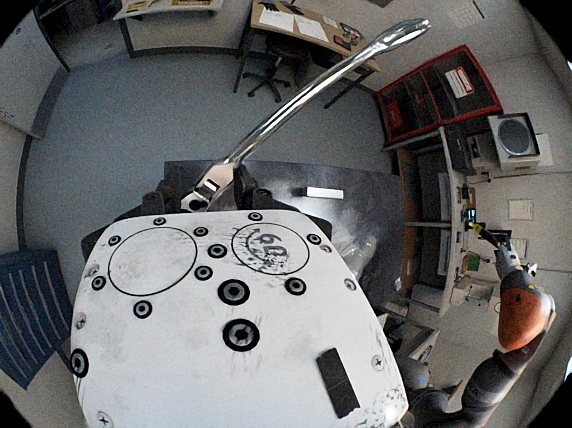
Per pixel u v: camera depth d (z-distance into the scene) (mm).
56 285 628
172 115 1105
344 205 553
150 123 1044
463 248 1286
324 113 1601
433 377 939
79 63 595
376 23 740
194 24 753
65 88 604
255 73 1332
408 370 441
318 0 605
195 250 51
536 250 545
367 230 595
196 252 50
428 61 999
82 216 861
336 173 542
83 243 54
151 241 50
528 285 118
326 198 518
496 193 1024
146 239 51
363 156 1786
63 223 779
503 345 105
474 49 491
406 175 1754
